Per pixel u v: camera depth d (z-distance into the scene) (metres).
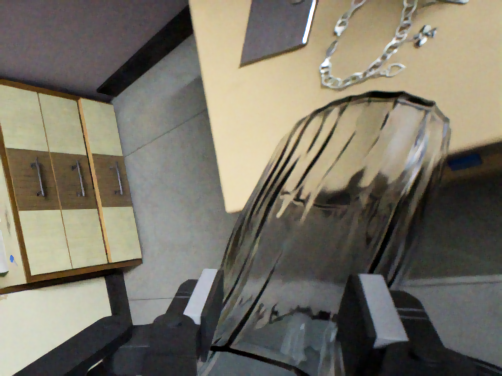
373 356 0.074
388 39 0.255
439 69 0.237
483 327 0.567
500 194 0.527
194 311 0.099
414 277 0.624
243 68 0.342
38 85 1.012
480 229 0.550
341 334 0.099
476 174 0.427
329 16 0.280
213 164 0.903
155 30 0.860
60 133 1.014
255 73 0.333
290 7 0.295
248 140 0.351
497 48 0.216
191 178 0.965
